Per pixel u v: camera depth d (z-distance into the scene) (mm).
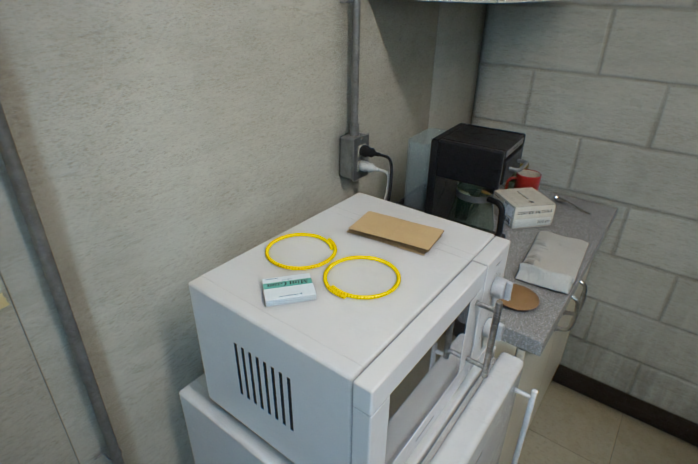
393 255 795
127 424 870
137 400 872
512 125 1707
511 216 1394
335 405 585
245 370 702
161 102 734
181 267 864
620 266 1656
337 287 708
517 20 1562
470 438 787
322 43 993
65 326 682
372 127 1247
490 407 846
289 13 893
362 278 731
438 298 690
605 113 1505
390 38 1192
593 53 1463
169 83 735
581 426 1796
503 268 870
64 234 673
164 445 966
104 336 775
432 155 1124
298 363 602
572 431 1775
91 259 717
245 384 721
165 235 814
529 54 1578
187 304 902
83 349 713
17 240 625
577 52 1489
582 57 1485
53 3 578
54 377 725
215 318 699
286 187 1036
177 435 988
